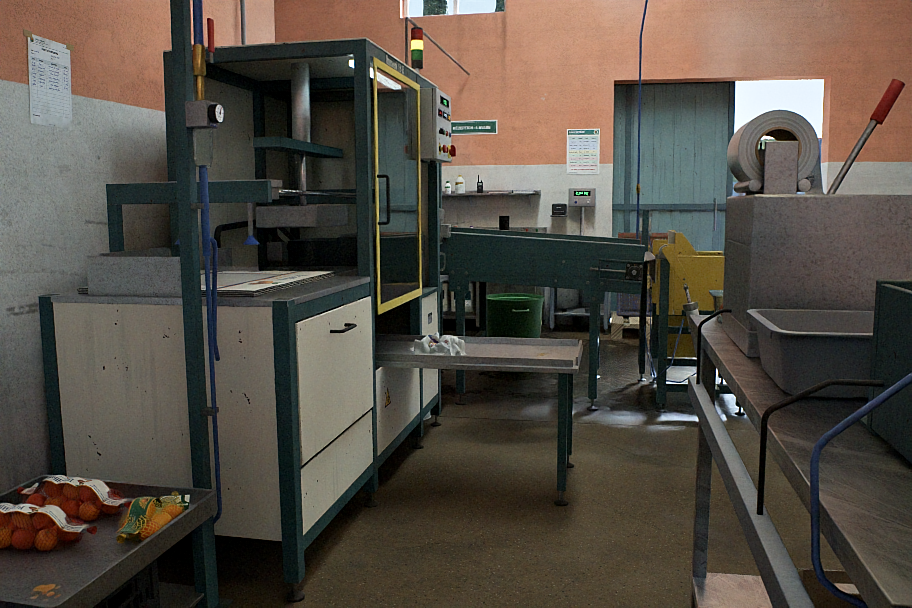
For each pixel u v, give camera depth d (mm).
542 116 7563
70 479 2042
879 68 6902
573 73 7452
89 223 2815
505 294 5847
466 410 4499
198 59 2034
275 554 2620
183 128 2063
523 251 4433
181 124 2063
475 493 3185
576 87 7463
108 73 2896
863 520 670
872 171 7026
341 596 2333
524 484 3285
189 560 2570
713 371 1943
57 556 1790
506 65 7569
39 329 2569
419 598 2320
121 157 2993
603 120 7453
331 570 2504
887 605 538
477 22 7571
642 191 7746
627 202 7763
